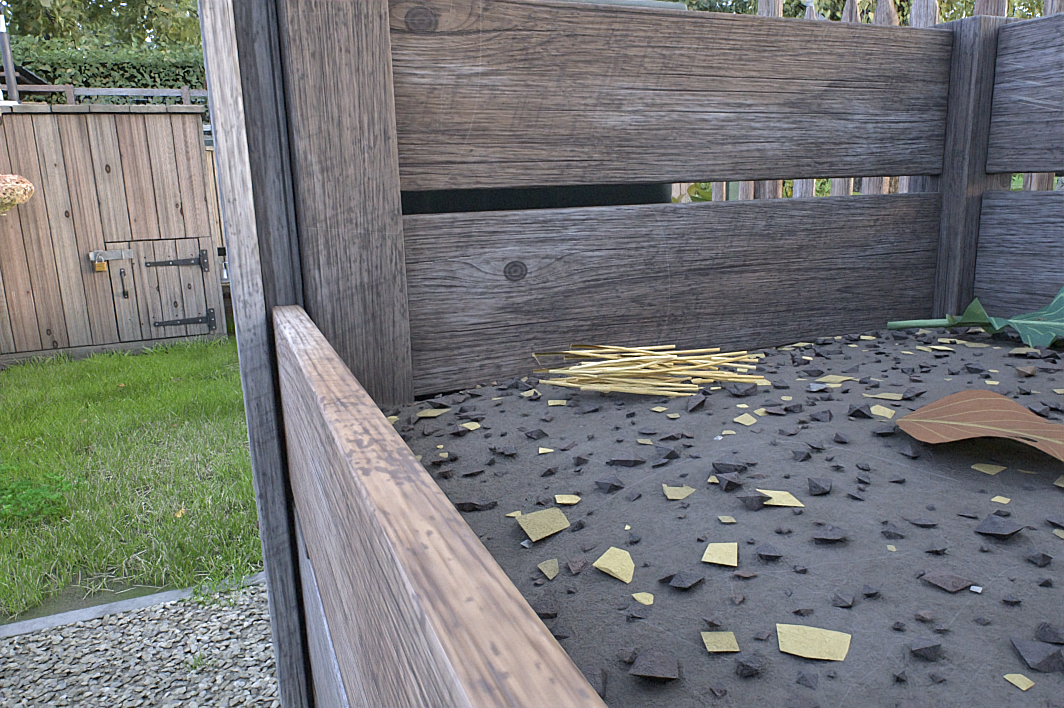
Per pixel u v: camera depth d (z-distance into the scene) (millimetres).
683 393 466
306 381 344
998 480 322
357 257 560
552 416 463
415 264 604
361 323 571
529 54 610
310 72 523
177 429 2277
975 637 223
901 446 357
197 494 1750
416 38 573
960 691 203
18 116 2971
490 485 394
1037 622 228
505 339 647
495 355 646
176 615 1275
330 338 564
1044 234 745
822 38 719
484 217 619
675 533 303
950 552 267
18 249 3055
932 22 1040
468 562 170
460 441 452
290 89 521
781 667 221
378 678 225
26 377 2934
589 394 510
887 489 317
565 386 532
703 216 702
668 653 237
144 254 3239
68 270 3139
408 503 203
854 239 780
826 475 329
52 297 3133
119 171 3143
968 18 769
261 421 555
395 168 559
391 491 212
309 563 491
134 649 1181
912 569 259
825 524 289
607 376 465
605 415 455
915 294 829
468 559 172
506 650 138
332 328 563
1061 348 556
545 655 136
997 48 770
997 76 773
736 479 325
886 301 814
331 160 540
